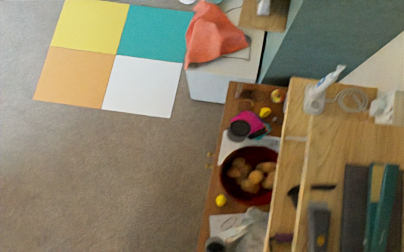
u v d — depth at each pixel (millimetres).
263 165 1261
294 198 938
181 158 2199
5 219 2111
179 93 2297
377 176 761
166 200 2140
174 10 2429
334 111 1036
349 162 787
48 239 2086
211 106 2278
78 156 2200
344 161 787
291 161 1001
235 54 1697
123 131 2238
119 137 2229
